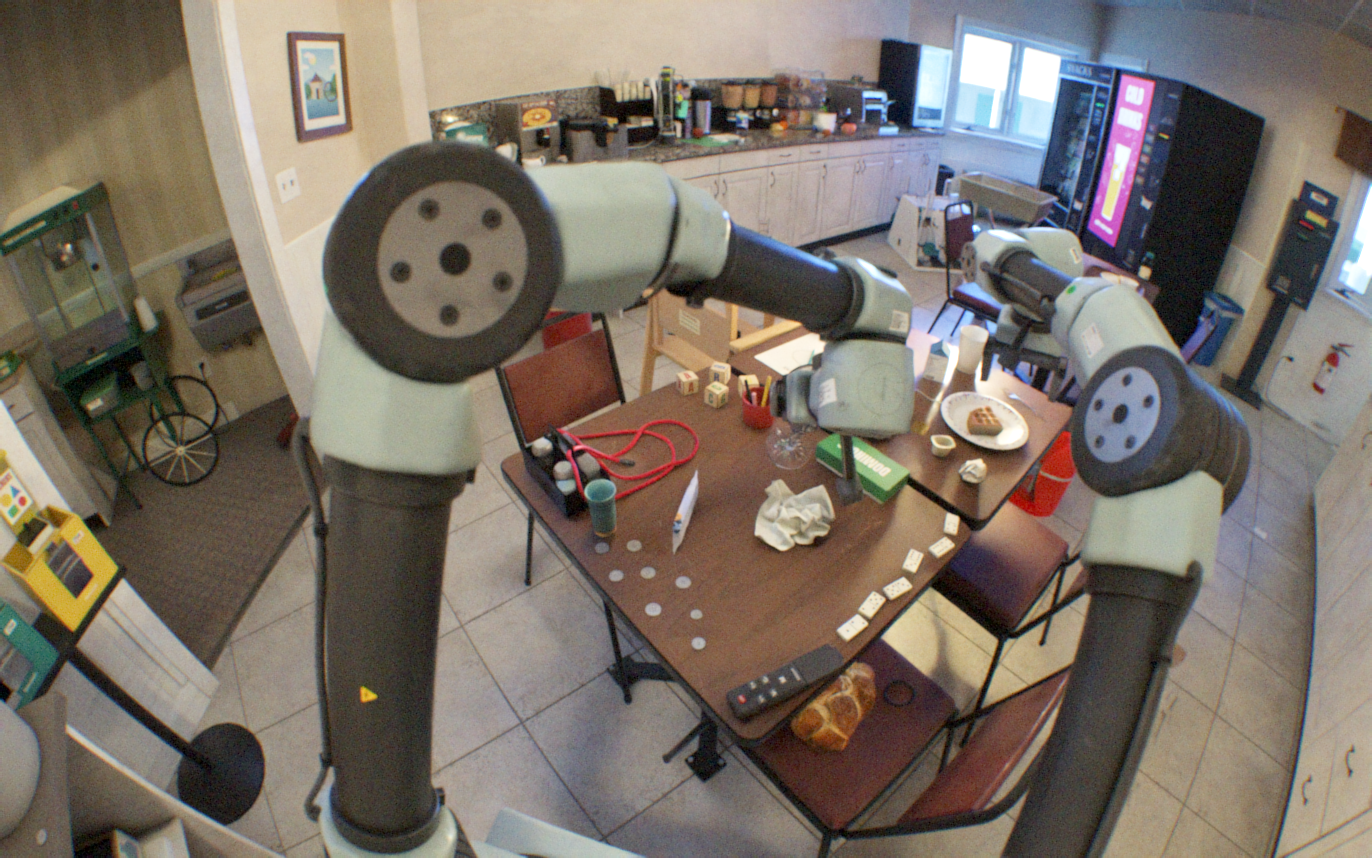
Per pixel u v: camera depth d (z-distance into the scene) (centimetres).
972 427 121.0
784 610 87.9
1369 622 91.4
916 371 143.7
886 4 399.2
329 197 188.2
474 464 27.6
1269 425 250.0
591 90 297.2
